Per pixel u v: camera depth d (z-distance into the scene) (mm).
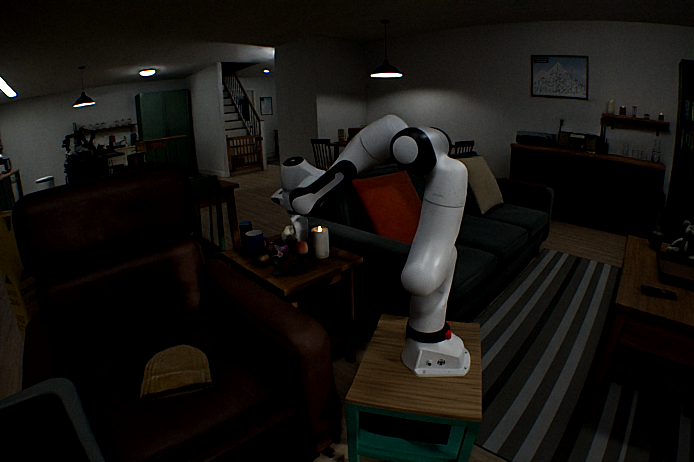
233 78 7816
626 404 1114
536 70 3654
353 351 1592
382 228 1709
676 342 973
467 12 3459
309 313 1720
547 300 2025
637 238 1781
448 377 969
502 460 1012
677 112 2561
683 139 2474
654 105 2757
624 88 2957
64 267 926
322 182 975
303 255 1469
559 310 1900
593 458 917
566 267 2458
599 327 1676
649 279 1276
